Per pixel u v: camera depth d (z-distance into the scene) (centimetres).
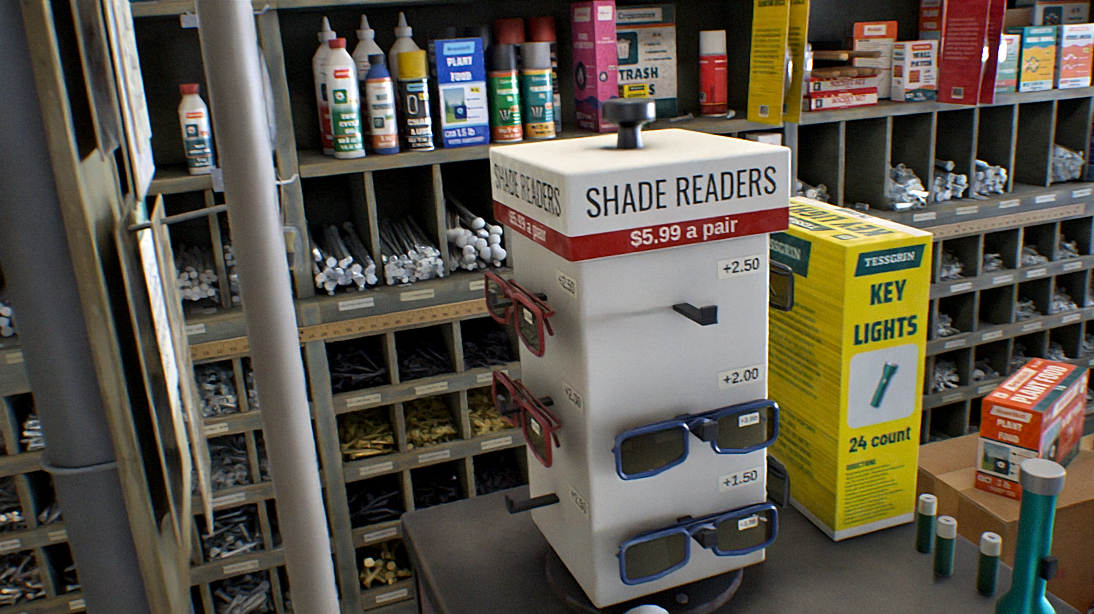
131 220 60.7
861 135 236.9
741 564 72.5
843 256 72.8
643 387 64.9
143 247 76.6
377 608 204.8
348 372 194.2
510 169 68.3
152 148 193.3
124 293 61.6
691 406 66.8
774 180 63.2
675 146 66.8
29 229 69.5
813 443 81.1
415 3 188.7
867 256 73.1
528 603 74.1
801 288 79.5
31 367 73.6
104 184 60.1
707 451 68.4
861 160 238.5
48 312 71.4
